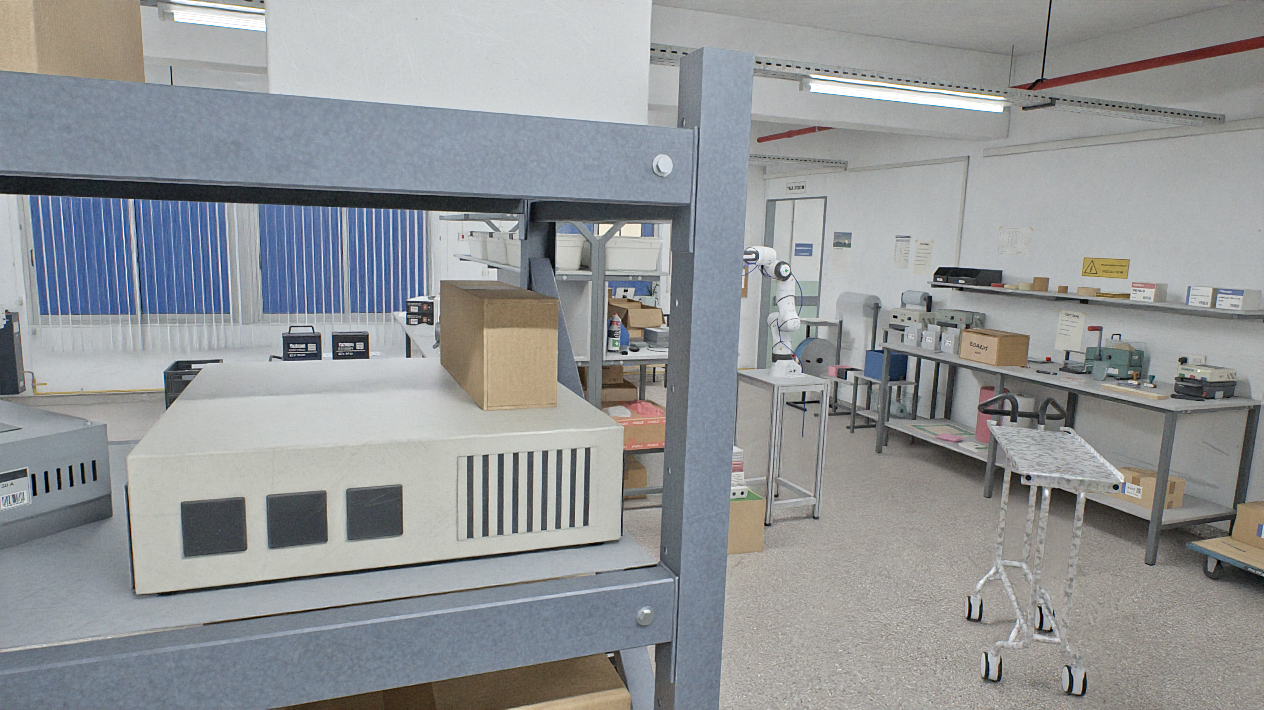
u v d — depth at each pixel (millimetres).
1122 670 3217
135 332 7294
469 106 615
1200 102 4686
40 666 522
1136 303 4739
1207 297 4416
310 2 559
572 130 590
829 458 6208
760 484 5497
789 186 8859
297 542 637
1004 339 5271
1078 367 5357
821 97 5385
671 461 692
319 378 906
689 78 637
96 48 734
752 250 4528
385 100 590
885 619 3588
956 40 5515
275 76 558
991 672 3069
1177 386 4483
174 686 553
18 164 474
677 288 670
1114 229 5220
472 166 568
